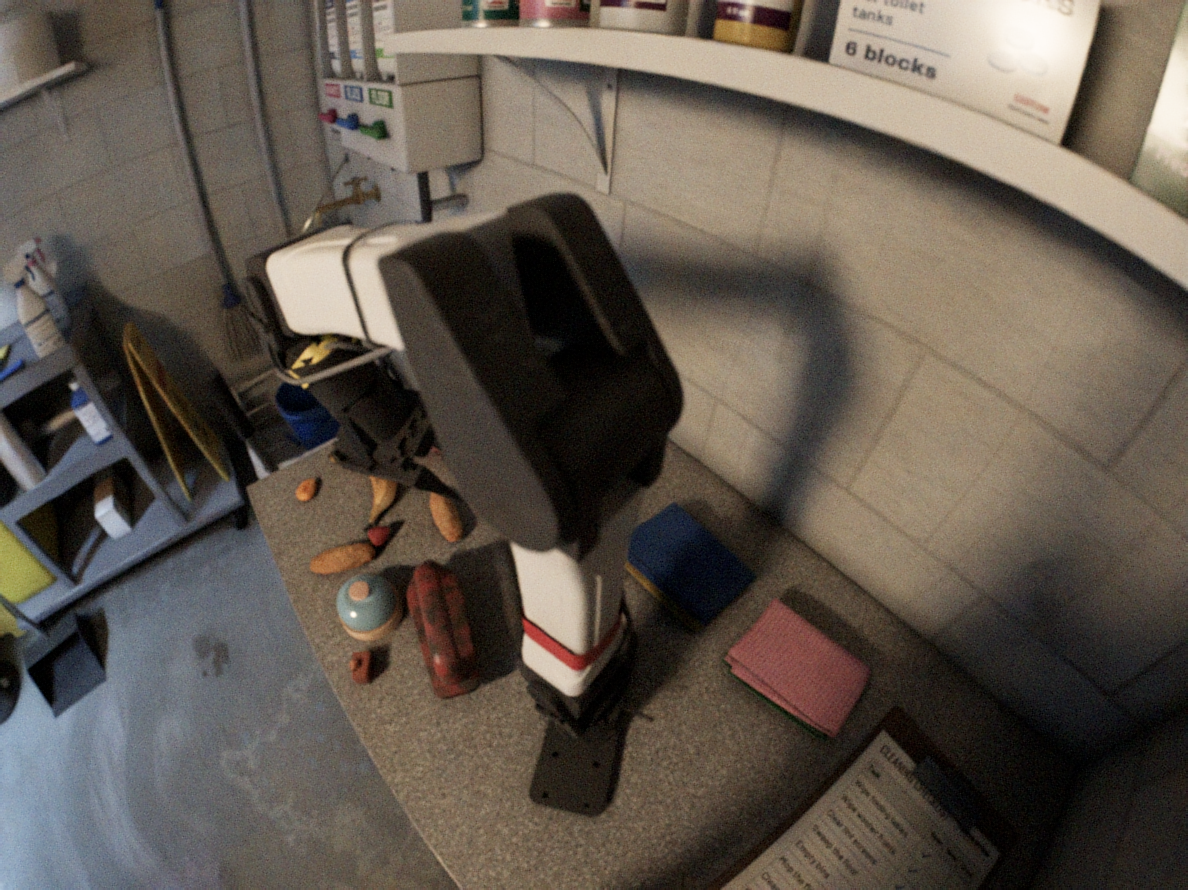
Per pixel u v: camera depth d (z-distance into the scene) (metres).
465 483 0.205
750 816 0.397
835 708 0.446
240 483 1.713
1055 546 0.372
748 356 0.586
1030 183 0.137
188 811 0.878
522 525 0.193
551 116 0.642
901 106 0.160
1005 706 0.463
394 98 0.655
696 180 0.525
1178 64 0.088
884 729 0.454
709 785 0.420
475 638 0.518
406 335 0.169
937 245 0.365
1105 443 0.307
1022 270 0.317
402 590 0.550
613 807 0.402
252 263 0.282
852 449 0.526
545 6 0.350
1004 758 0.416
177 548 1.465
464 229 0.184
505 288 0.168
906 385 0.445
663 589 0.549
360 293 0.222
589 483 0.185
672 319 0.655
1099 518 0.329
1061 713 0.404
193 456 1.582
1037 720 0.434
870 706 0.477
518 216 0.194
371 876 0.886
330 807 0.993
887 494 0.512
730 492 0.696
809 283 0.481
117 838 0.741
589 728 0.392
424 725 0.443
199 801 0.909
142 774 0.905
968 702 0.472
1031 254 0.306
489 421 0.164
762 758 0.439
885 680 0.499
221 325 1.567
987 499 0.418
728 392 0.636
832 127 0.385
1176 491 0.262
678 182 0.544
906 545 0.516
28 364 0.872
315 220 1.179
